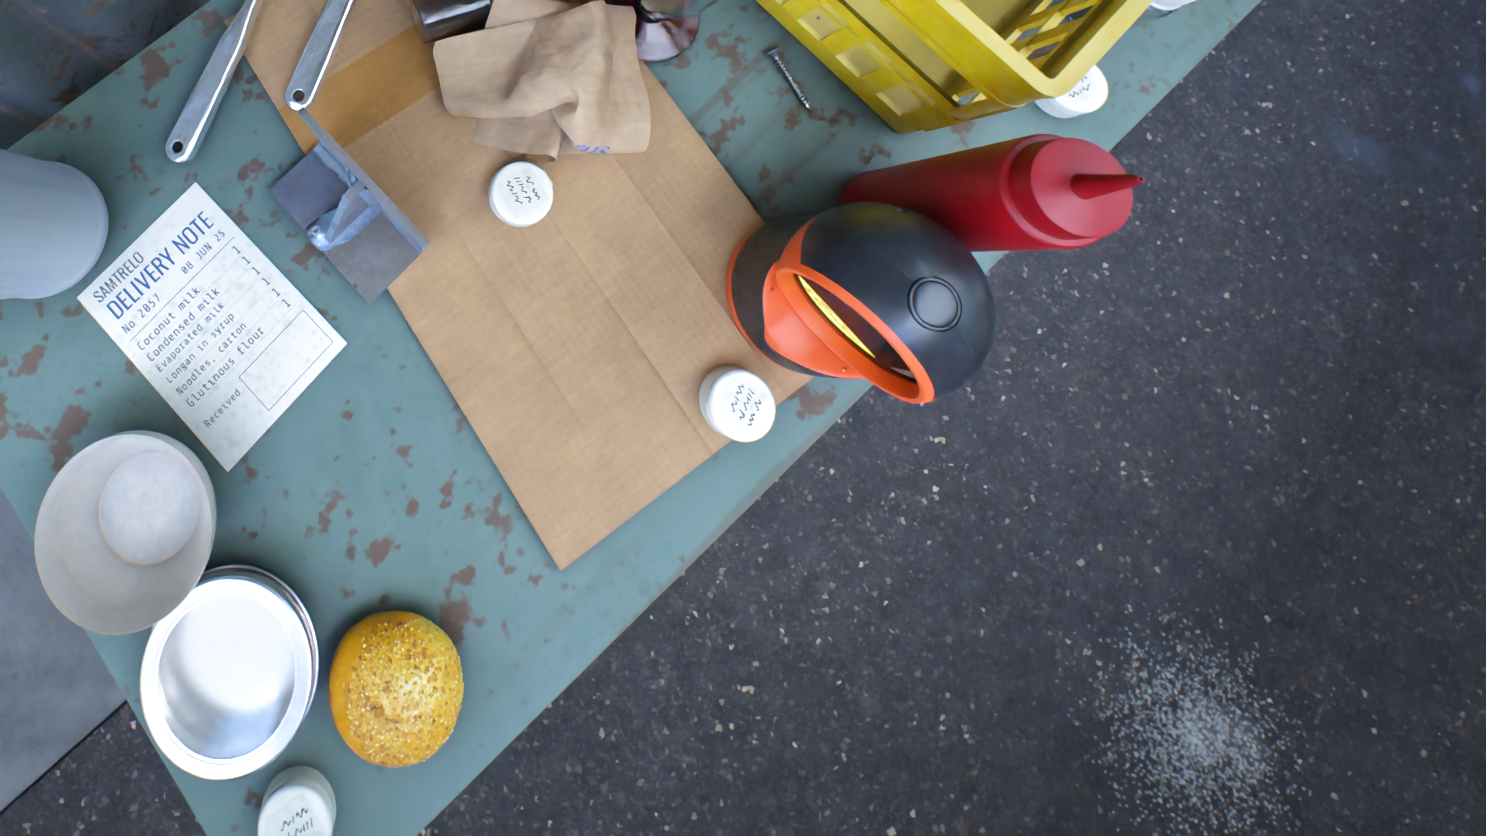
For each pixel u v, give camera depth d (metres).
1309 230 1.453
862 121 0.566
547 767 1.248
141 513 0.501
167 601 0.461
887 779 1.239
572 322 0.528
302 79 0.559
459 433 0.515
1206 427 1.367
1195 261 1.440
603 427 0.511
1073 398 1.382
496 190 0.534
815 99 0.571
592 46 0.513
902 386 0.431
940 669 1.278
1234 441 1.361
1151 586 1.304
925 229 0.413
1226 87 1.525
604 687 1.276
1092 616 1.294
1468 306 1.415
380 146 0.561
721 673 1.279
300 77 0.559
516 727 0.472
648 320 0.528
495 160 0.557
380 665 0.453
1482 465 1.346
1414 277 1.429
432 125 0.564
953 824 1.223
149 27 0.663
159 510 0.501
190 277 0.542
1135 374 1.391
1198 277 1.433
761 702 1.268
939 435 1.368
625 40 0.558
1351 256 1.440
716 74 0.577
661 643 1.291
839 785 1.238
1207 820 1.221
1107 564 1.314
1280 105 1.515
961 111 0.492
